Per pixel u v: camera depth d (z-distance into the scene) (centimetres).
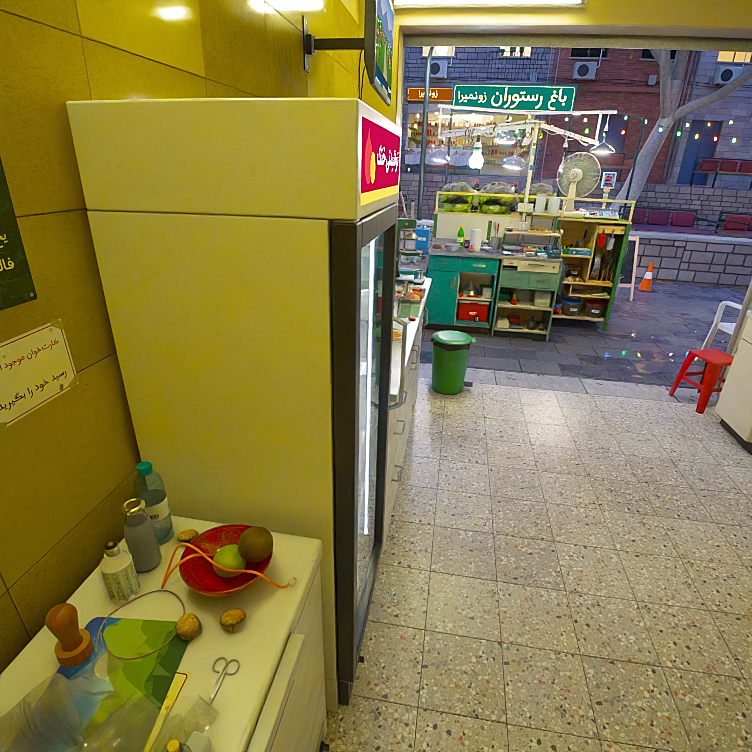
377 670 164.8
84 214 95.3
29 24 77.6
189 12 122.2
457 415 339.6
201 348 100.3
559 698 156.7
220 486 116.1
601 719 150.3
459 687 159.7
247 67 158.2
